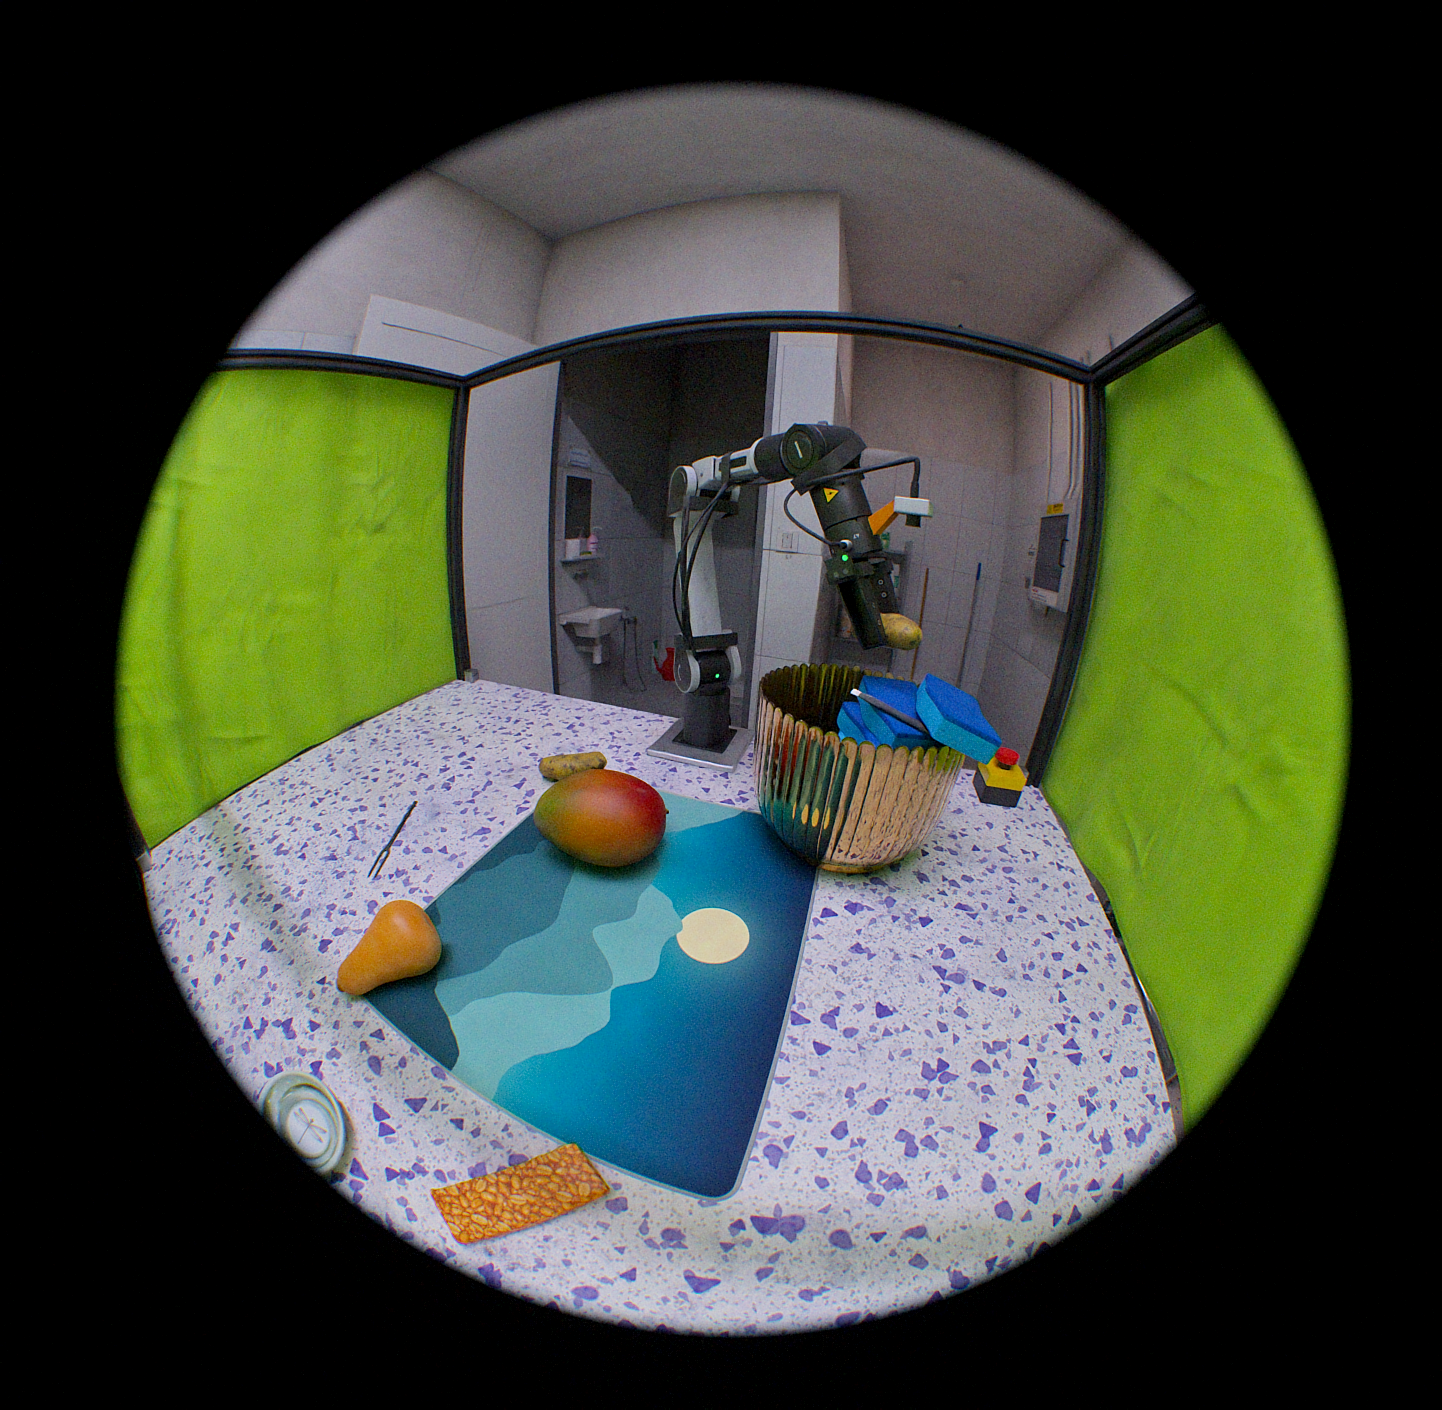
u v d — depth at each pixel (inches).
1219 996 5.72
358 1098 5.72
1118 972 11.25
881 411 100.68
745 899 16.77
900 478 106.45
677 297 48.80
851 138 20.64
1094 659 20.57
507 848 17.89
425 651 33.60
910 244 44.97
